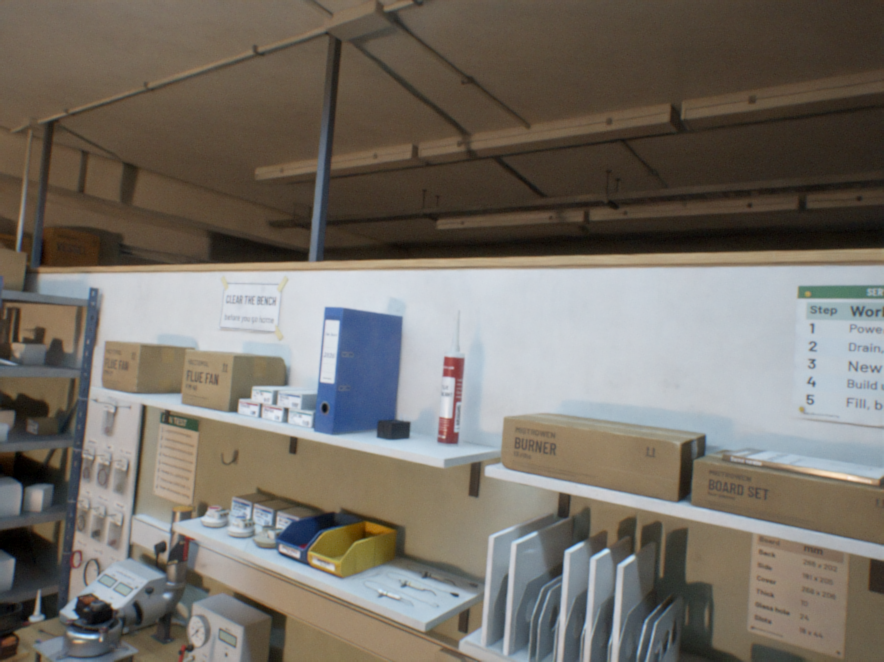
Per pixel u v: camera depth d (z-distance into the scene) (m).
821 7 1.677
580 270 1.374
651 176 3.275
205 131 3.134
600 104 2.420
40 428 2.522
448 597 1.352
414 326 1.627
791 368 1.127
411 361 1.624
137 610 1.909
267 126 2.985
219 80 2.488
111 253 5.348
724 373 1.190
